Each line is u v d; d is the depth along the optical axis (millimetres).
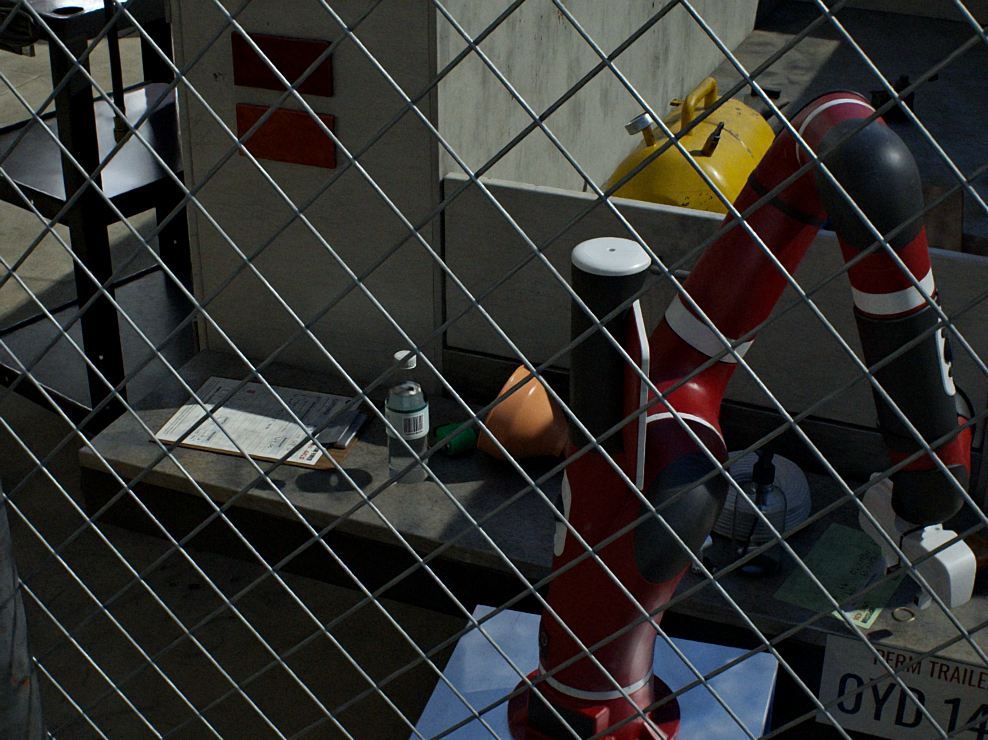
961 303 2241
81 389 3451
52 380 3489
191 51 2580
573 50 2972
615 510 1735
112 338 3240
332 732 2751
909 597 2144
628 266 1609
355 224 2596
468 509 2353
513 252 2505
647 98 3476
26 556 3226
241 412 2604
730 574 2200
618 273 1607
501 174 2741
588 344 1653
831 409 2398
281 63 2507
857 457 2410
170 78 3830
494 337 2587
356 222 2594
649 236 2397
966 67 4027
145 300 3851
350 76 2481
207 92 2602
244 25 2518
